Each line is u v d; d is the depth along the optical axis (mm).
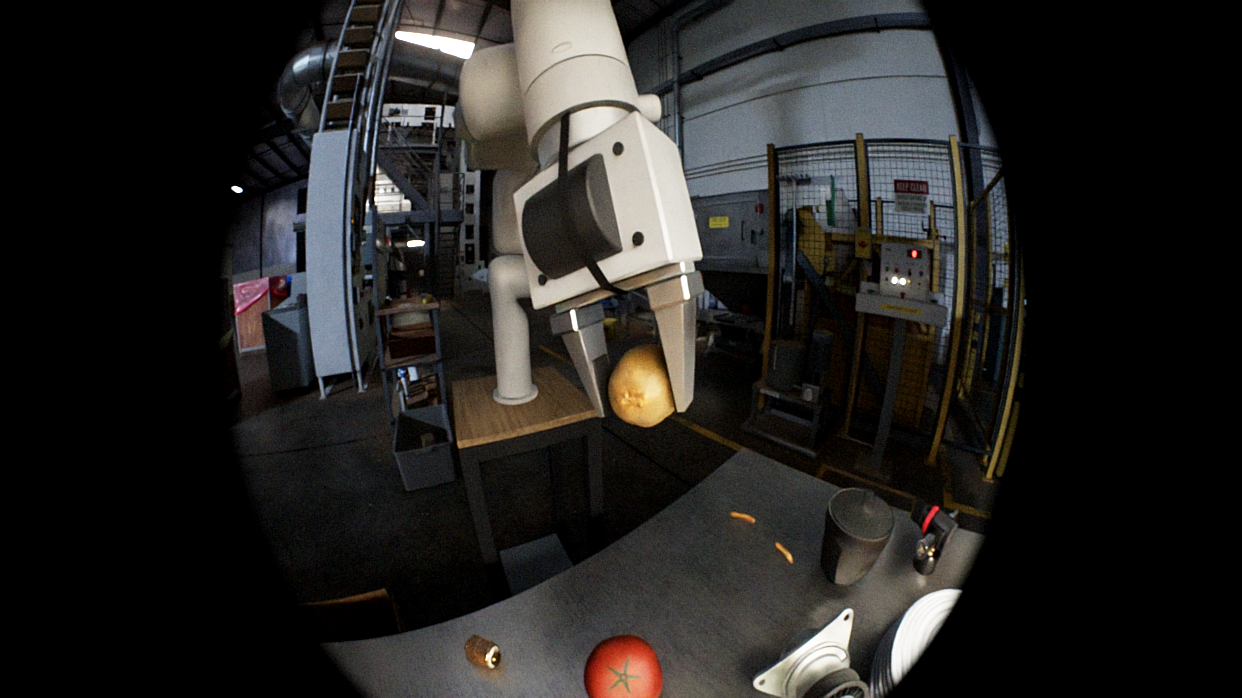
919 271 1289
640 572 308
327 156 2009
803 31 4061
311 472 1259
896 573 211
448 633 201
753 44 5003
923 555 174
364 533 1038
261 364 2745
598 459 750
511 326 724
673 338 158
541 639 221
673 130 7518
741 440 2145
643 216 138
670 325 157
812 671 127
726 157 6391
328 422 1897
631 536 364
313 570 672
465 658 181
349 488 1290
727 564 308
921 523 215
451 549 1140
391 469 1587
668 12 6465
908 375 1830
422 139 12272
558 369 3718
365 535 1030
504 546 1227
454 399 737
